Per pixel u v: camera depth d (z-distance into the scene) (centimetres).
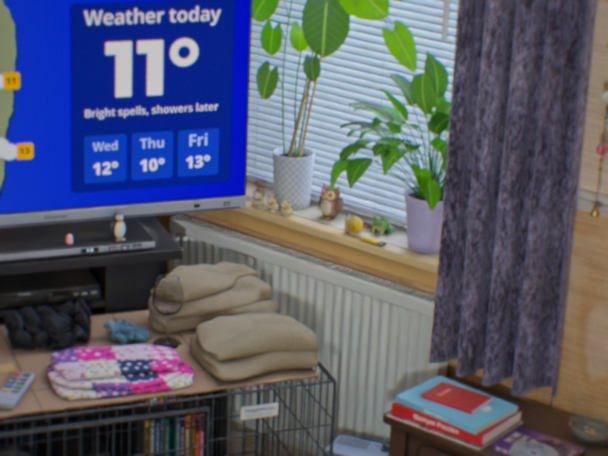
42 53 424.9
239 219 481.0
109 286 450.9
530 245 396.4
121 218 442.9
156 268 454.3
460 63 399.1
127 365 406.2
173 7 433.7
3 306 443.2
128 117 439.6
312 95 459.1
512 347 418.4
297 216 466.9
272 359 412.4
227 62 444.8
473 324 416.9
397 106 429.6
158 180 449.1
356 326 453.6
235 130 452.5
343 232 455.4
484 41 390.9
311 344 416.2
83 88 432.2
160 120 443.3
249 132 491.7
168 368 407.2
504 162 395.3
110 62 432.5
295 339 414.7
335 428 468.5
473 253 409.3
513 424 409.1
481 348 423.7
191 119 446.6
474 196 403.9
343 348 458.4
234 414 493.7
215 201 457.4
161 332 434.1
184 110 444.9
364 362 455.2
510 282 409.2
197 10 436.5
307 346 415.7
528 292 401.1
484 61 392.2
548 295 407.4
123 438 484.3
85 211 444.0
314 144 475.5
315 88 458.2
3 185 433.2
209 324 421.9
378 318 448.2
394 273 447.7
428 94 423.2
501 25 390.0
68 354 409.6
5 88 424.4
